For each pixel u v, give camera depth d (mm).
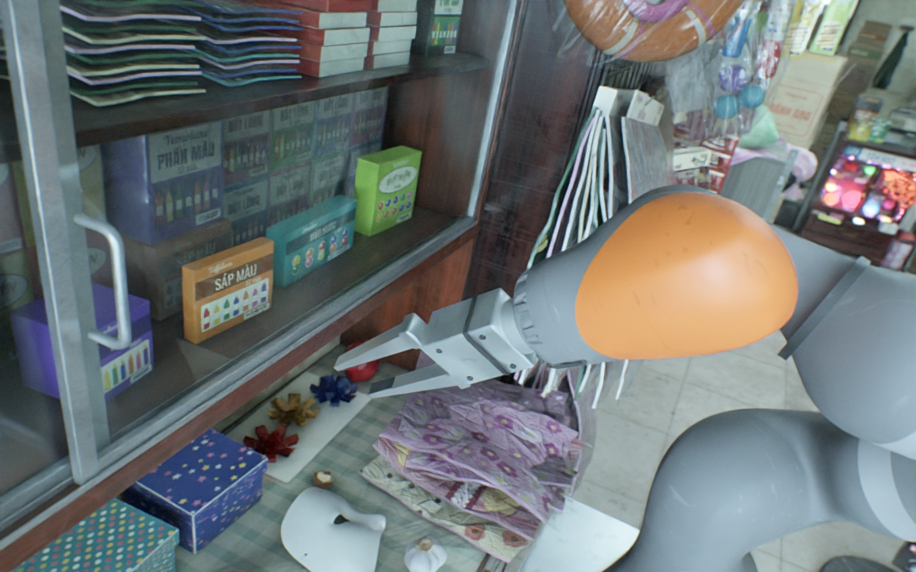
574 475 1142
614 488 2337
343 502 997
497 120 1085
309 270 914
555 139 1079
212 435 999
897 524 611
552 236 1007
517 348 566
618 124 986
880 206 4937
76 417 496
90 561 780
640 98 994
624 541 1151
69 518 521
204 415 637
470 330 566
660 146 1247
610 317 479
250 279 763
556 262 525
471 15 1033
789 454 765
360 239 1042
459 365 601
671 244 445
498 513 1018
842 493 652
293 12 651
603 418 2695
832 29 1401
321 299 858
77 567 771
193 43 602
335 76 738
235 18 595
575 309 496
